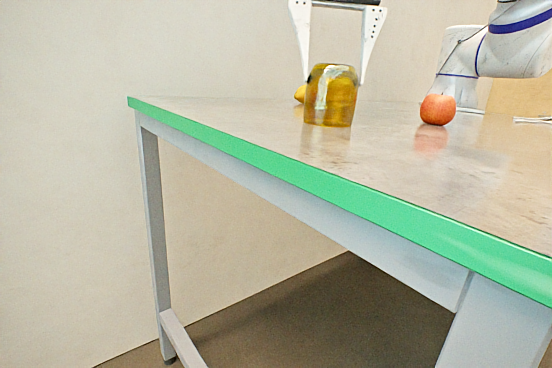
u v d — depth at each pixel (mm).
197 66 780
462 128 542
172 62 738
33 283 701
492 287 150
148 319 942
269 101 784
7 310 693
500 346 152
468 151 330
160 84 738
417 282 184
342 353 999
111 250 796
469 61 1020
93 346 851
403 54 1334
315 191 226
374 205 187
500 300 148
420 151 307
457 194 187
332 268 1447
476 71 1029
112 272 818
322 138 336
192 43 753
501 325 149
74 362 831
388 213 180
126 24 648
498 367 155
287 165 248
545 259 123
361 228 211
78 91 634
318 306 1199
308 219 254
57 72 601
